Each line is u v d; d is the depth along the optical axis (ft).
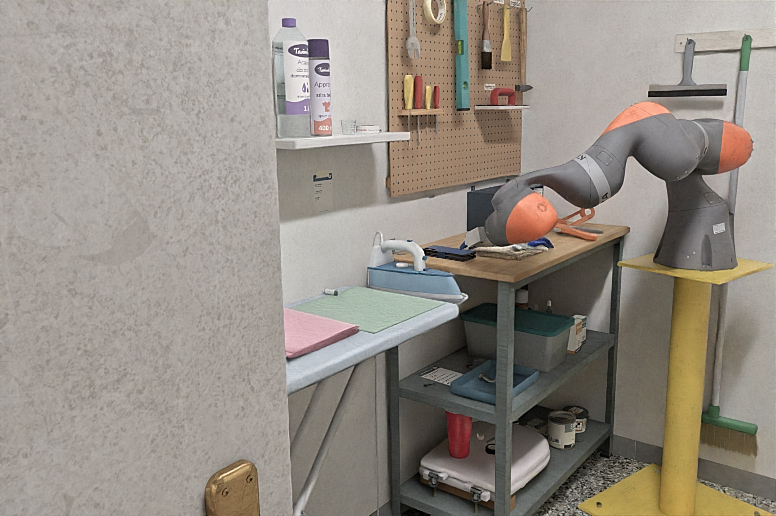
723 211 7.016
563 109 8.908
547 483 7.789
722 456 8.485
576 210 9.036
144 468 1.475
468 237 6.509
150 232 1.421
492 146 8.589
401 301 5.987
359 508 7.368
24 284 1.234
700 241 7.006
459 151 8.001
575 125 8.851
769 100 7.545
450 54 7.630
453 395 7.137
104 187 1.331
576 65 8.713
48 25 1.217
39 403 1.280
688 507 7.751
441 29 7.440
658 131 5.837
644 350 8.824
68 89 1.257
